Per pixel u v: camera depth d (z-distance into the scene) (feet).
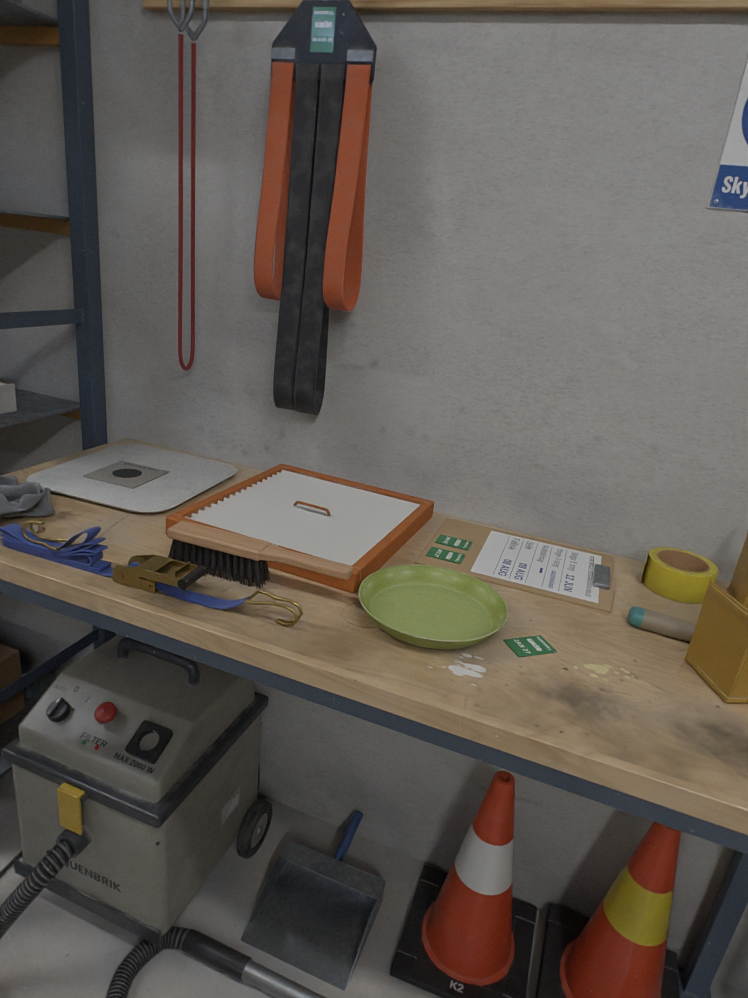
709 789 2.162
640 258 3.398
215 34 3.824
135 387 4.810
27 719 4.141
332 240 3.623
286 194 3.812
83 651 5.922
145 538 3.420
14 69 4.366
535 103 3.354
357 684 2.504
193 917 4.592
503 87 3.383
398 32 3.479
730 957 4.484
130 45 4.028
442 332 3.882
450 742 2.512
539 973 4.440
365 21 3.519
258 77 3.811
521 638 2.898
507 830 4.123
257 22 3.719
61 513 3.590
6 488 3.470
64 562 3.063
